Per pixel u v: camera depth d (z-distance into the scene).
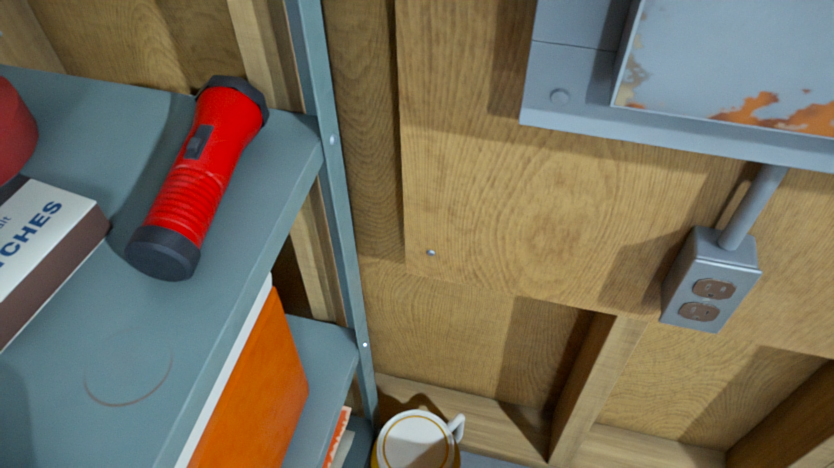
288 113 0.582
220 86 0.518
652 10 0.280
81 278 0.467
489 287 0.716
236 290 0.459
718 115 0.313
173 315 0.446
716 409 1.046
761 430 1.030
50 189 0.478
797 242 0.545
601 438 1.178
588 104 0.370
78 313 0.448
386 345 1.163
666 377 1.006
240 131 0.514
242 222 0.500
